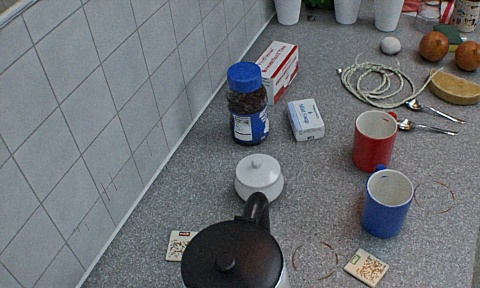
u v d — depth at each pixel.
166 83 0.866
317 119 0.945
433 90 1.023
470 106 0.993
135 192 0.855
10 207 0.563
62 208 0.666
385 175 0.765
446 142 0.920
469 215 0.790
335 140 0.947
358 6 1.222
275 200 0.850
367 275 0.720
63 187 0.658
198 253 0.526
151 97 0.829
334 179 0.875
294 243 0.782
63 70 0.601
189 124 0.997
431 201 0.820
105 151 0.737
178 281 0.744
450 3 1.322
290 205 0.839
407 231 0.780
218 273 0.505
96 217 0.754
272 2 1.287
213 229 0.550
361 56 1.147
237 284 0.495
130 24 0.715
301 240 0.785
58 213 0.659
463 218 0.787
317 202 0.839
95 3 0.625
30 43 0.533
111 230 0.806
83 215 0.719
